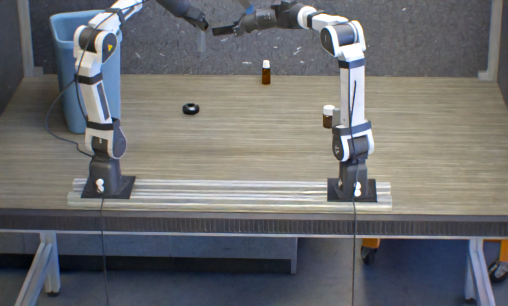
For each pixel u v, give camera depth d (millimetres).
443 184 3320
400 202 3228
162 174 3396
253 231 3180
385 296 4383
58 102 3873
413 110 3782
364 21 3963
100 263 4562
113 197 3196
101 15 3091
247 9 3311
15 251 4480
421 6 3932
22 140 3613
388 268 4561
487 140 3575
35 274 4131
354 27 3091
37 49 4062
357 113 3119
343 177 3174
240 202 3194
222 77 4048
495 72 3981
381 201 3172
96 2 3983
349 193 3165
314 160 3466
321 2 3944
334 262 4607
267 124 3697
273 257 4430
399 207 3203
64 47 3502
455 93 3903
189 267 4548
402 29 3968
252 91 3935
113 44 3060
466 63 4005
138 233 3246
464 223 3142
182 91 3942
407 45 3990
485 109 3783
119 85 3625
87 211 3209
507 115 3740
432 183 3326
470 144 3551
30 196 3283
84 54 3061
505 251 4376
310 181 3347
